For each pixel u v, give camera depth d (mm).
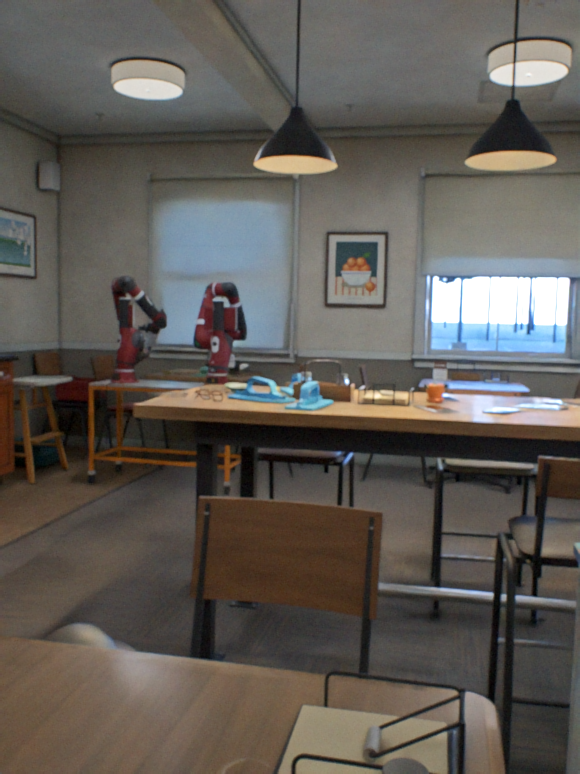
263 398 2631
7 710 884
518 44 4044
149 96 4853
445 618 3069
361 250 6090
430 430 2292
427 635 2900
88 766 779
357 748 797
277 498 5024
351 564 1408
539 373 5902
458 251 5910
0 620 2948
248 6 3701
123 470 5802
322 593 1419
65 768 775
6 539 3990
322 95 5158
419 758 782
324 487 5380
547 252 5776
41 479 5428
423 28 3929
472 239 5879
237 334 5622
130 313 5321
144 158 6410
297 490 5268
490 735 856
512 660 1945
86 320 6649
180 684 956
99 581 3400
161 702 911
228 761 793
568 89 4900
